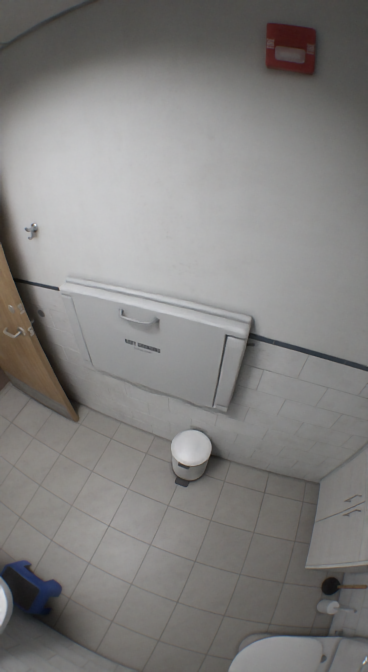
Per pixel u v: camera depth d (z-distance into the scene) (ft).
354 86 1.064
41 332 5.175
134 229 2.806
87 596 3.400
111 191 2.556
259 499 5.120
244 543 4.391
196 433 5.124
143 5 0.955
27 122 2.130
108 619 3.071
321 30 0.794
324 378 3.173
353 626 2.102
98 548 4.238
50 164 2.503
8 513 4.479
